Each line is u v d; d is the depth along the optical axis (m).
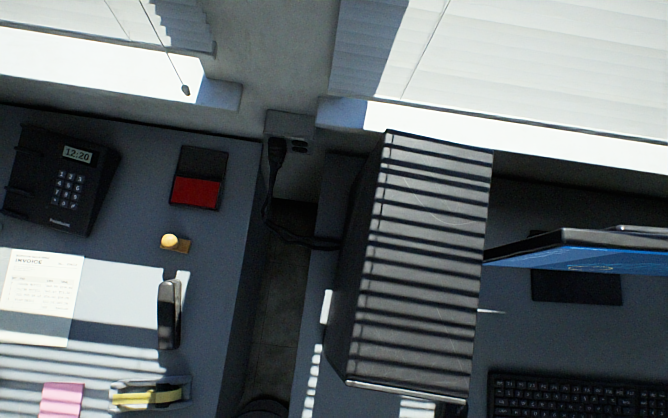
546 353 1.040
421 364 0.641
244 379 1.585
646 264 0.782
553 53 0.572
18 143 0.979
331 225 1.062
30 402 0.926
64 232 1.006
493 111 0.723
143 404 0.914
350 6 0.515
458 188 0.705
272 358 1.683
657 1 0.450
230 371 1.167
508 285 1.067
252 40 0.686
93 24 0.619
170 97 0.811
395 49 0.587
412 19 0.538
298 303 1.735
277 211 1.807
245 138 1.113
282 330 1.708
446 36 0.564
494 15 0.507
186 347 0.975
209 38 0.646
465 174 0.712
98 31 0.640
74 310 0.972
